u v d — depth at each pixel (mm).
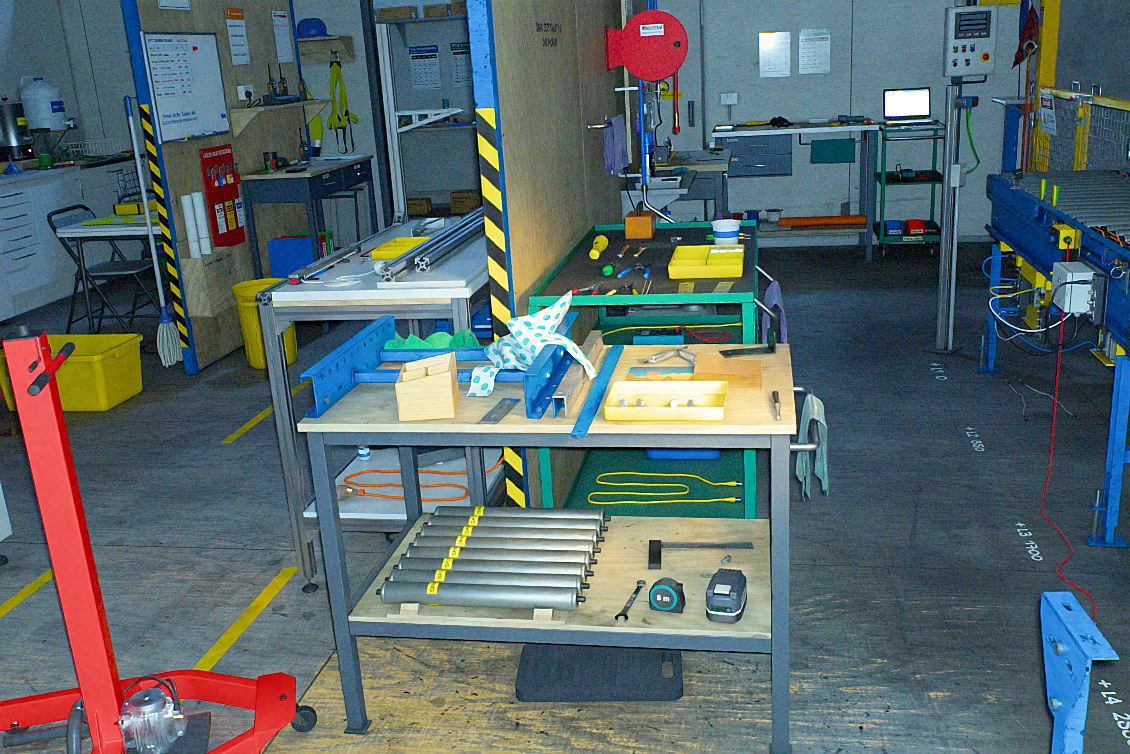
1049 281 3646
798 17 7257
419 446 3460
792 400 2148
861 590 2902
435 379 2147
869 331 5415
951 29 6571
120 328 6514
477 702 2507
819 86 7366
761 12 7290
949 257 4893
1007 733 2279
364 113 7998
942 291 4937
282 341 2889
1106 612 2719
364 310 2788
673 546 2551
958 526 3238
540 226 3027
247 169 5954
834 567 3037
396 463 3331
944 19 7100
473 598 2294
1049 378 4529
